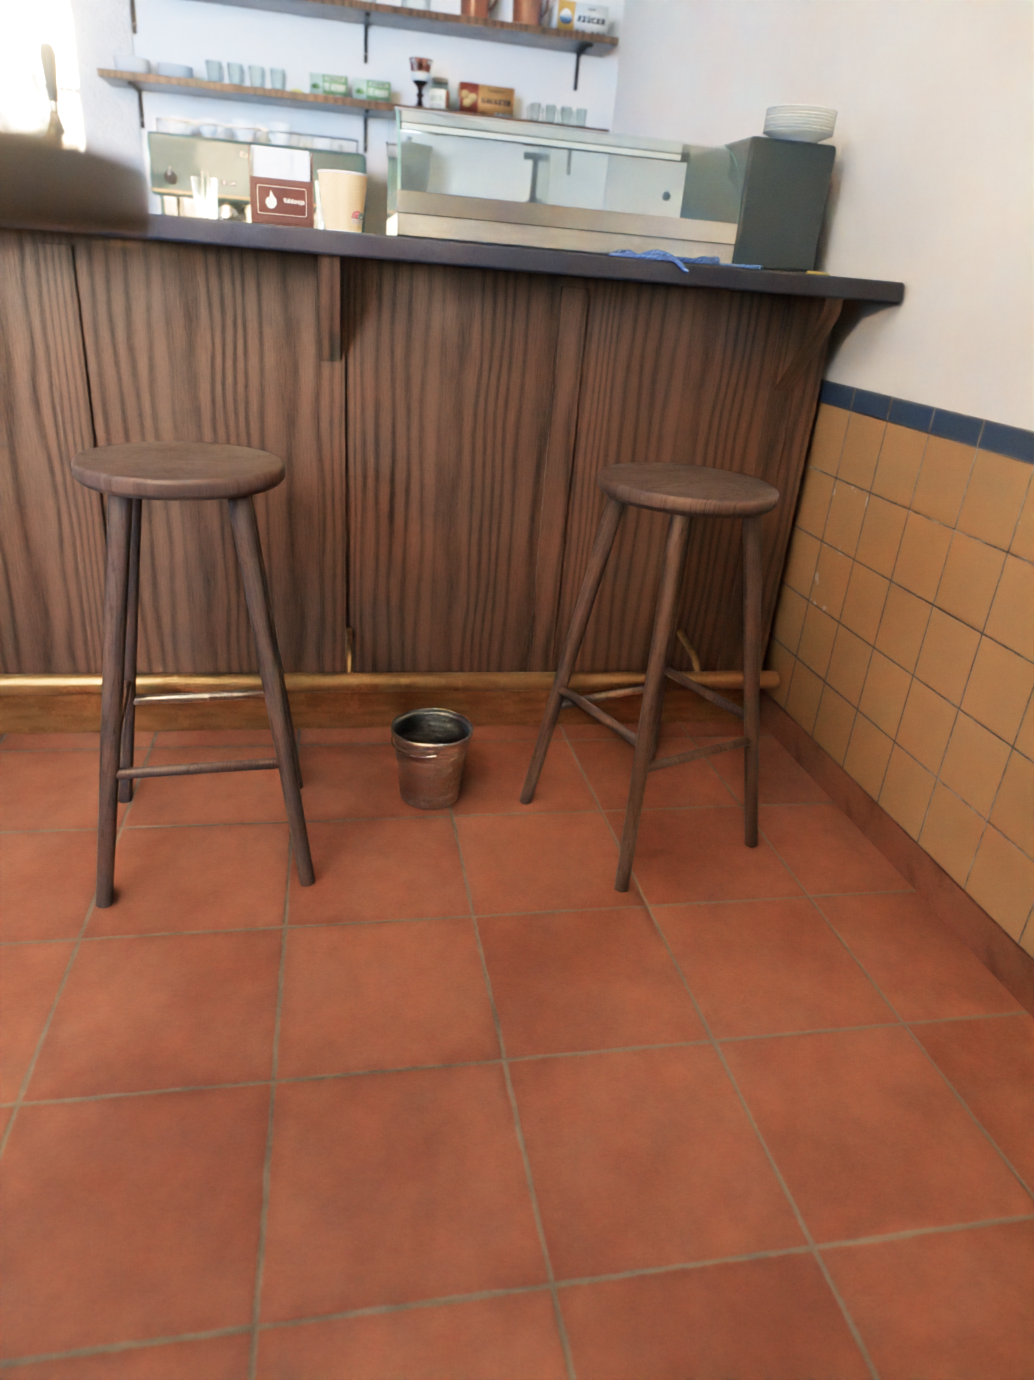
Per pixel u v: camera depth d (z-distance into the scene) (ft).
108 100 11.154
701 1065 4.446
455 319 6.217
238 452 5.116
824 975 5.109
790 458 7.100
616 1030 4.611
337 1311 3.275
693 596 7.458
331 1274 3.392
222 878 5.479
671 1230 3.656
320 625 6.933
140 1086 4.083
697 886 5.779
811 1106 4.272
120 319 5.845
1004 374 5.134
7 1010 4.421
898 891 5.899
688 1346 3.259
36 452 6.087
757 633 5.630
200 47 11.131
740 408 6.855
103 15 10.799
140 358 5.962
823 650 7.049
